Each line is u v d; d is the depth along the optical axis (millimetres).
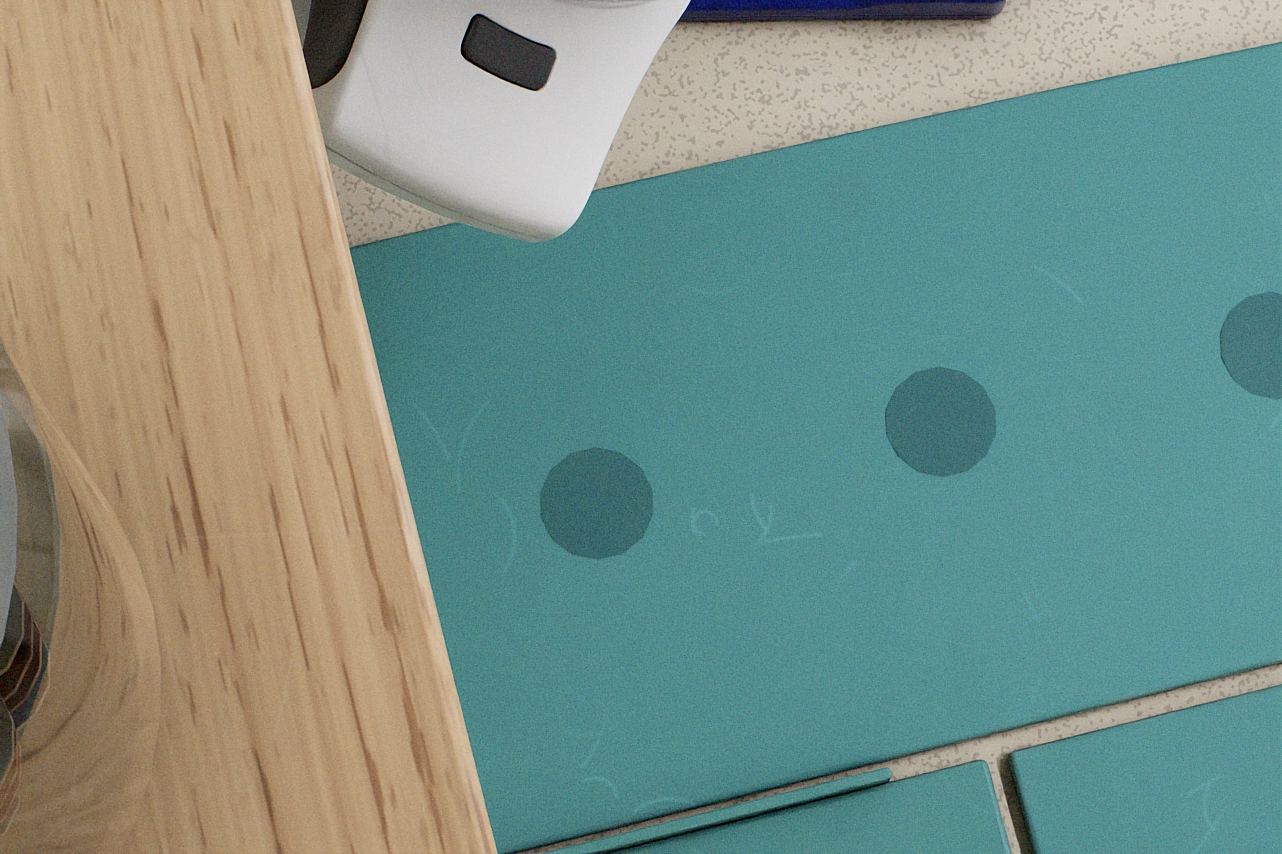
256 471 437
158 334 438
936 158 911
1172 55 926
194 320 439
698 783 886
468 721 882
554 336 896
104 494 435
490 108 641
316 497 437
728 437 897
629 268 900
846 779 883
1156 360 910
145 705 432
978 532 900
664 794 885
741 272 903
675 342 899
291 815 432
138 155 440
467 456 890
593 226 900
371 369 441
